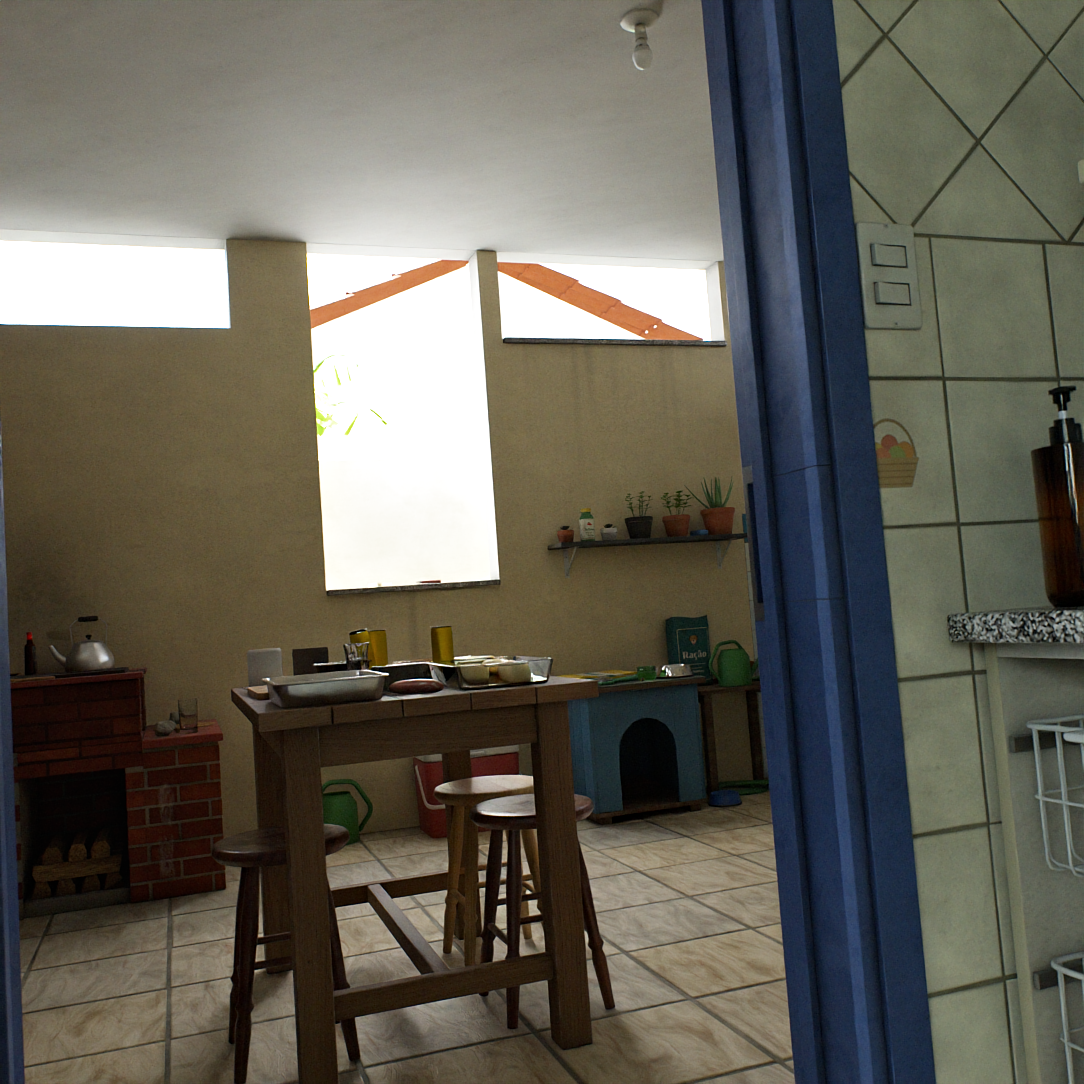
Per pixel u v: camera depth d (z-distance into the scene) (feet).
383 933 10.276
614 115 12.383
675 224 16.115
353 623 15.466
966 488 3.830
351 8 9.848
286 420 15.416
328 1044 6.748
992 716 3.674
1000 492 3.878
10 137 11.851
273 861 7.195
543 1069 6.971
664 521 16.883
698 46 10.975
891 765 3.584
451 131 12.489
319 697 6.852
